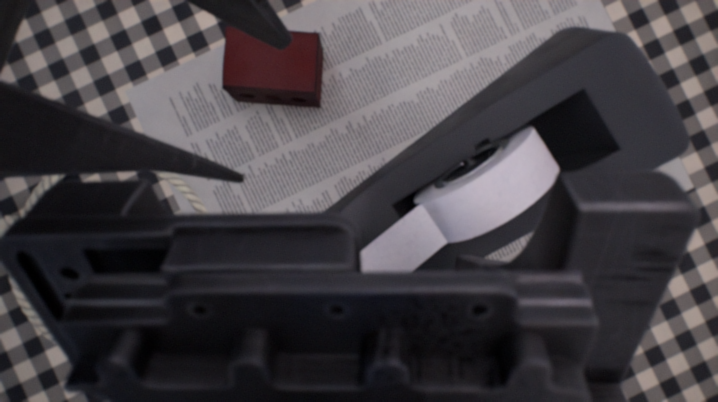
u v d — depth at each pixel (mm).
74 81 449
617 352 104
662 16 454
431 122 449
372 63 451
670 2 454
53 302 94
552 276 78
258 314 73
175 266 76
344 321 73
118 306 78
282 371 76
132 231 81
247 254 77
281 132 448
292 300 71
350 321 73
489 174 176
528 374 70
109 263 87
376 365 70
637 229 83
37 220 84
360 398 75
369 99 450
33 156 106
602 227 83
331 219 80
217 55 450
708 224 448
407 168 202
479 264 152
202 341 78
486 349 76
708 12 454
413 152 203
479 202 179
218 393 76
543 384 71
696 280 446
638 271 89
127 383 76
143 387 76
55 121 109
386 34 451
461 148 196
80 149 117
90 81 449
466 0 453
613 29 453
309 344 77
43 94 448
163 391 77
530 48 452
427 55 451
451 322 72
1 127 96
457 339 74
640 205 81
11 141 99
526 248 109
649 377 443
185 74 449
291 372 76
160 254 85
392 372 71
